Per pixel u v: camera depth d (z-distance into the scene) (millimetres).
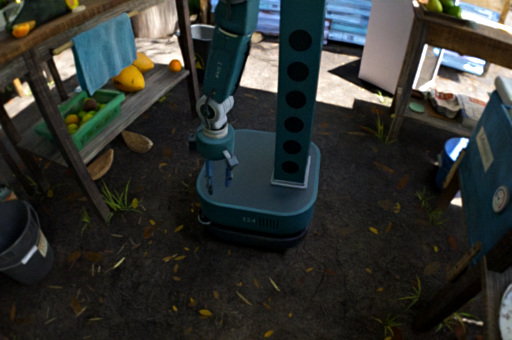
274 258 1152
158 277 1086
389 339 898
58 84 1374
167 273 1100
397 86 1761
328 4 2544
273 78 2224
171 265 1125
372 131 1745
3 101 2185
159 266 1120
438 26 1141
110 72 994
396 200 1354
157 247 1183
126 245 1185
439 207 1274
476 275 632
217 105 669
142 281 1070
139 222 1271
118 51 1003
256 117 1843
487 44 1111
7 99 2205
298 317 977
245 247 1189
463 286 682
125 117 1288
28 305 952
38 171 1331
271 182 1078
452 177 1138
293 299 1027
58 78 1362
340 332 931
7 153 1184
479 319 834
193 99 1752
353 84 2174
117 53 1000
